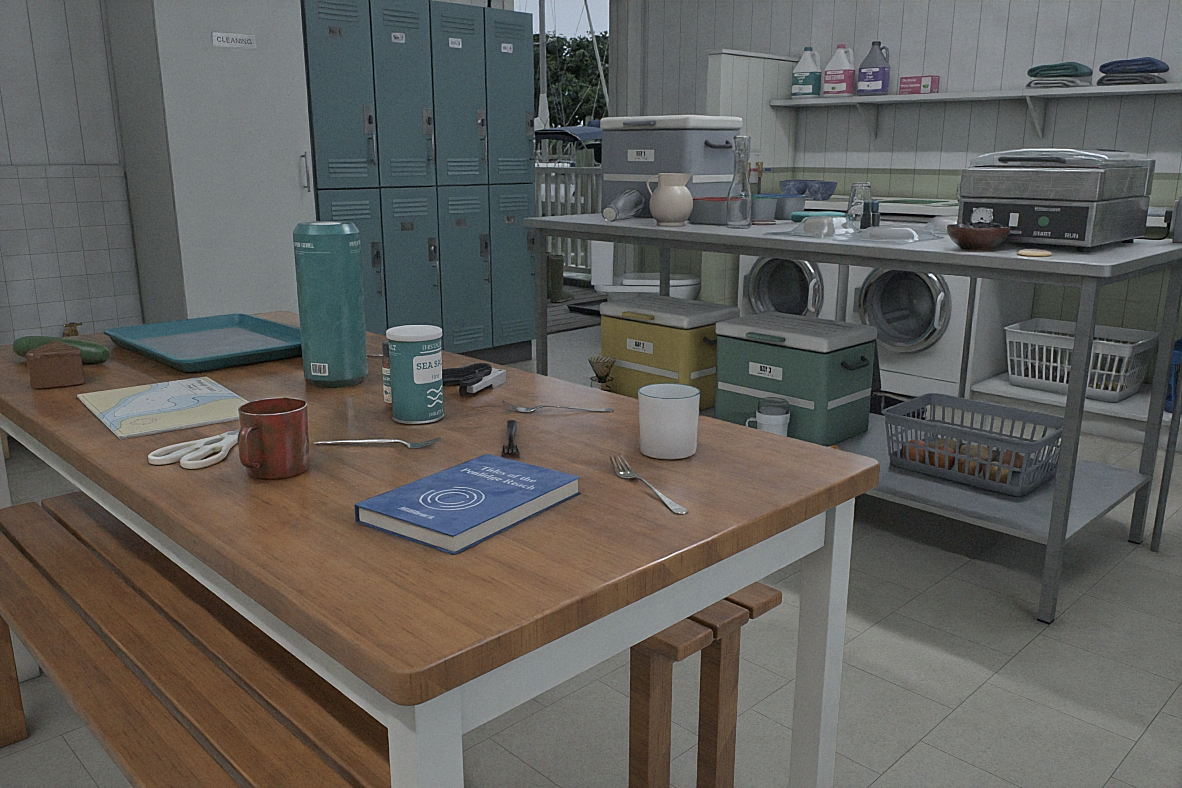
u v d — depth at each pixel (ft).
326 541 3.258
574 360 17.237
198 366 5.689
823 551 4.144
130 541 5.605
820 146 17.191
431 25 14.398
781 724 6.318
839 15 16.473
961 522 9.754
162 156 12.084
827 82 16.101
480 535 3.255
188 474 3.927
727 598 4.928
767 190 17.213
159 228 12.589
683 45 18.996
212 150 12.270
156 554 5.426
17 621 4.654
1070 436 7.264
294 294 13.443
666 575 3.141
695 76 18.919
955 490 8.616
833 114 16.891
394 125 14.262
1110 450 12.105
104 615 4.715
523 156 16.115
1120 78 12.899
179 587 5.018
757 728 6.274
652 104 19.843
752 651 7.238
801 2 16.952
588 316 21.812
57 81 12.323
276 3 12.507
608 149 11.568
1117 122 13.677
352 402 5.050
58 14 12.193
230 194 12.540
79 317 13.002
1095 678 6.874
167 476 3.903
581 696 6.639
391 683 2.478
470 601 2.826
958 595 8.154
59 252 12.681
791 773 4.506
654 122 10.942
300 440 3.890
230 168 12.477
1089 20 13.703
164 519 3.547
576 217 11.384
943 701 6.585
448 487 3.573
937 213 13.552
